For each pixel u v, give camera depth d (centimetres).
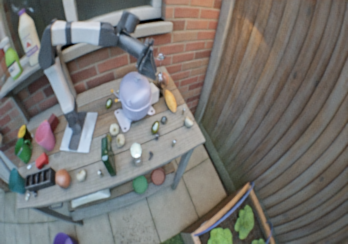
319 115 30.1
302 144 43.1
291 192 50.2
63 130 59.5
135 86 55.6
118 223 104.5
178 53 94.8
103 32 37.2
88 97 73.6
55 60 33.1
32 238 63.3
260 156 79.5
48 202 37.5
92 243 88.2
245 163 96.1
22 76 34.6
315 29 22.9
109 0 156.7
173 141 56.7
